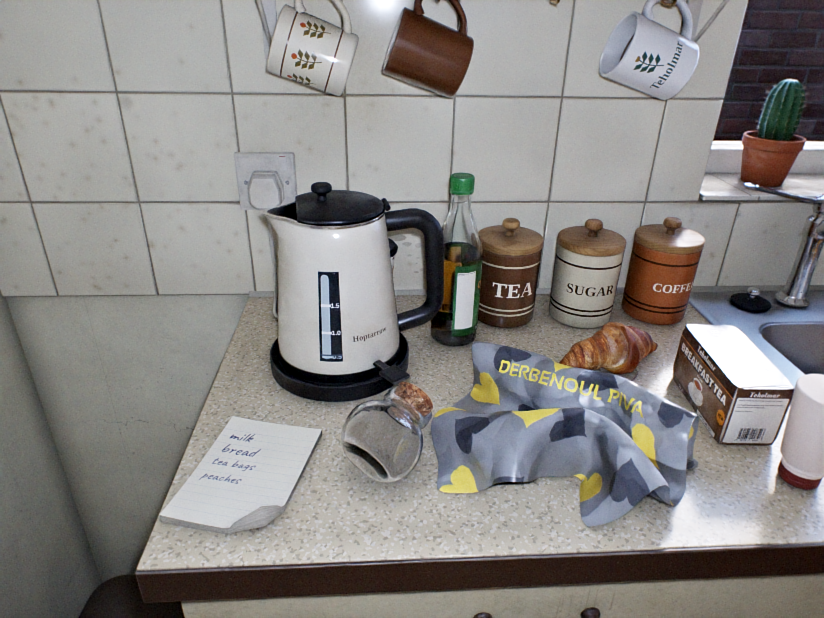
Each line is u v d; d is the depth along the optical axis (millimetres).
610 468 554
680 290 864
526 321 880
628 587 591
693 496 583
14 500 957
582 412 571
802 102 919
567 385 631
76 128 822
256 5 766
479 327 876
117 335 984
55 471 1080
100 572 1242
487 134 862
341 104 830
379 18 782
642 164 898
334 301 666
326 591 520
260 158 848
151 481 1135
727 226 955
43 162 841
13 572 952
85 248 904
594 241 836
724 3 727
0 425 924
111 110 814
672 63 725
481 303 873
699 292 996
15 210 870
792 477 591
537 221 930
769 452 643
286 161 851
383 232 682
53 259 909
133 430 1077
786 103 915
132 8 759
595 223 838
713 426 660
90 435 1076
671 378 767
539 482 596
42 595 1033
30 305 949
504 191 904
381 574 514
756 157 952
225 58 793
